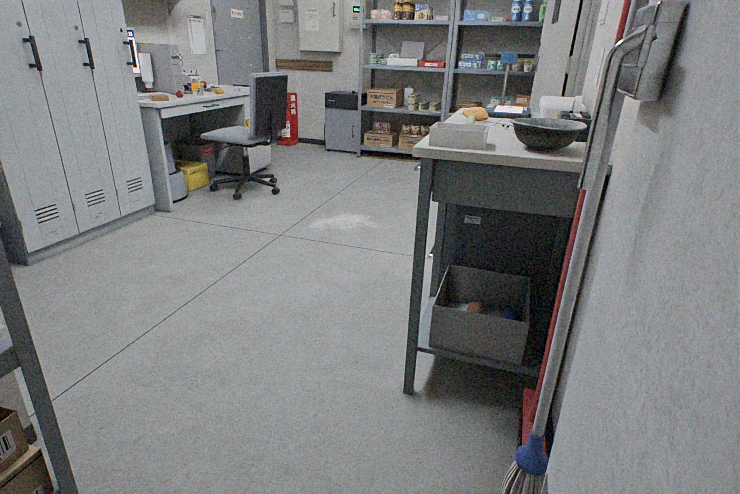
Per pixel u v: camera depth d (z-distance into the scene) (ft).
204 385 5.324
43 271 7.749
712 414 0.997
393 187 13.038
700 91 1.361
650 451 1.302
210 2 13.562
